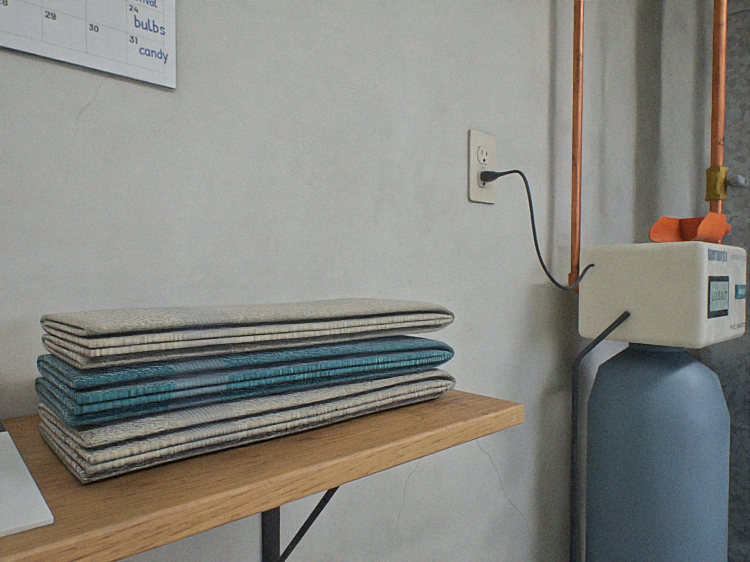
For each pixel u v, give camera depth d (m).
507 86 0.906
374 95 0.698
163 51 0.505
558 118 1.025
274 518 0.603
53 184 0.451
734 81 1.104
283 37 0.602
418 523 0.775
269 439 0.377
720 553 0.854
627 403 0.877
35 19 0.434
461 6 0.817
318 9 0.634
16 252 0.434
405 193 0.742
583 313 0.914
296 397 0.388
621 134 1.222
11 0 0.423
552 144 1.012
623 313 0.857
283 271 0.608
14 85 0.430
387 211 0.719
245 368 0.374
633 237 1.281
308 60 0.626
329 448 0.358
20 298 0.436
